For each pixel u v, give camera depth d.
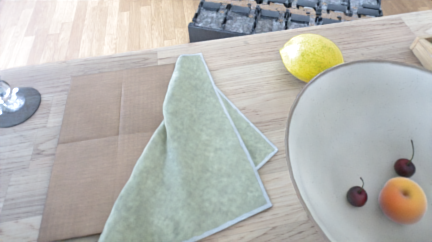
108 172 0.392
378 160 0.392
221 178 0.385
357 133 0.413
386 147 0.403
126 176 0.388
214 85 0.478
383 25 0.562
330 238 0.267
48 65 0.515
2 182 0.390
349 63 0.379
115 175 0.389
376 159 0.393
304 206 0.273
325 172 0.381
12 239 0.348
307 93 0.360
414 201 0.318
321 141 0.390
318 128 0.387
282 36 0.549
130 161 0.400
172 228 0.346
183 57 0.505
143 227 0.346
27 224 0.358
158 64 0.512
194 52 0.528
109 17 1.803
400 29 0.555
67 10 1.851
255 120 0.441
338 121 0.403
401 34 0.546
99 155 0.406
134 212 0.351
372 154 0.397
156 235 0.343
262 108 0.454
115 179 0.386
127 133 0.426
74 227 0.351
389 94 0.396
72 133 0.428
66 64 0.516
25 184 0.388
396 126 0.401
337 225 0.324
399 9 1.800
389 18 0.574
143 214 0.353
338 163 0.390
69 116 0.446
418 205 0.317
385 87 0.394
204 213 0.358
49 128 0.439
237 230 0.350
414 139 0.391
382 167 0.386
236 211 0.361
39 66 0.514
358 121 0.409
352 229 0.339
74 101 0.462
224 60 0.515
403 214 0.319
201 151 0.407
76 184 0.383
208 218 0.356
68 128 0.433
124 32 1.719
